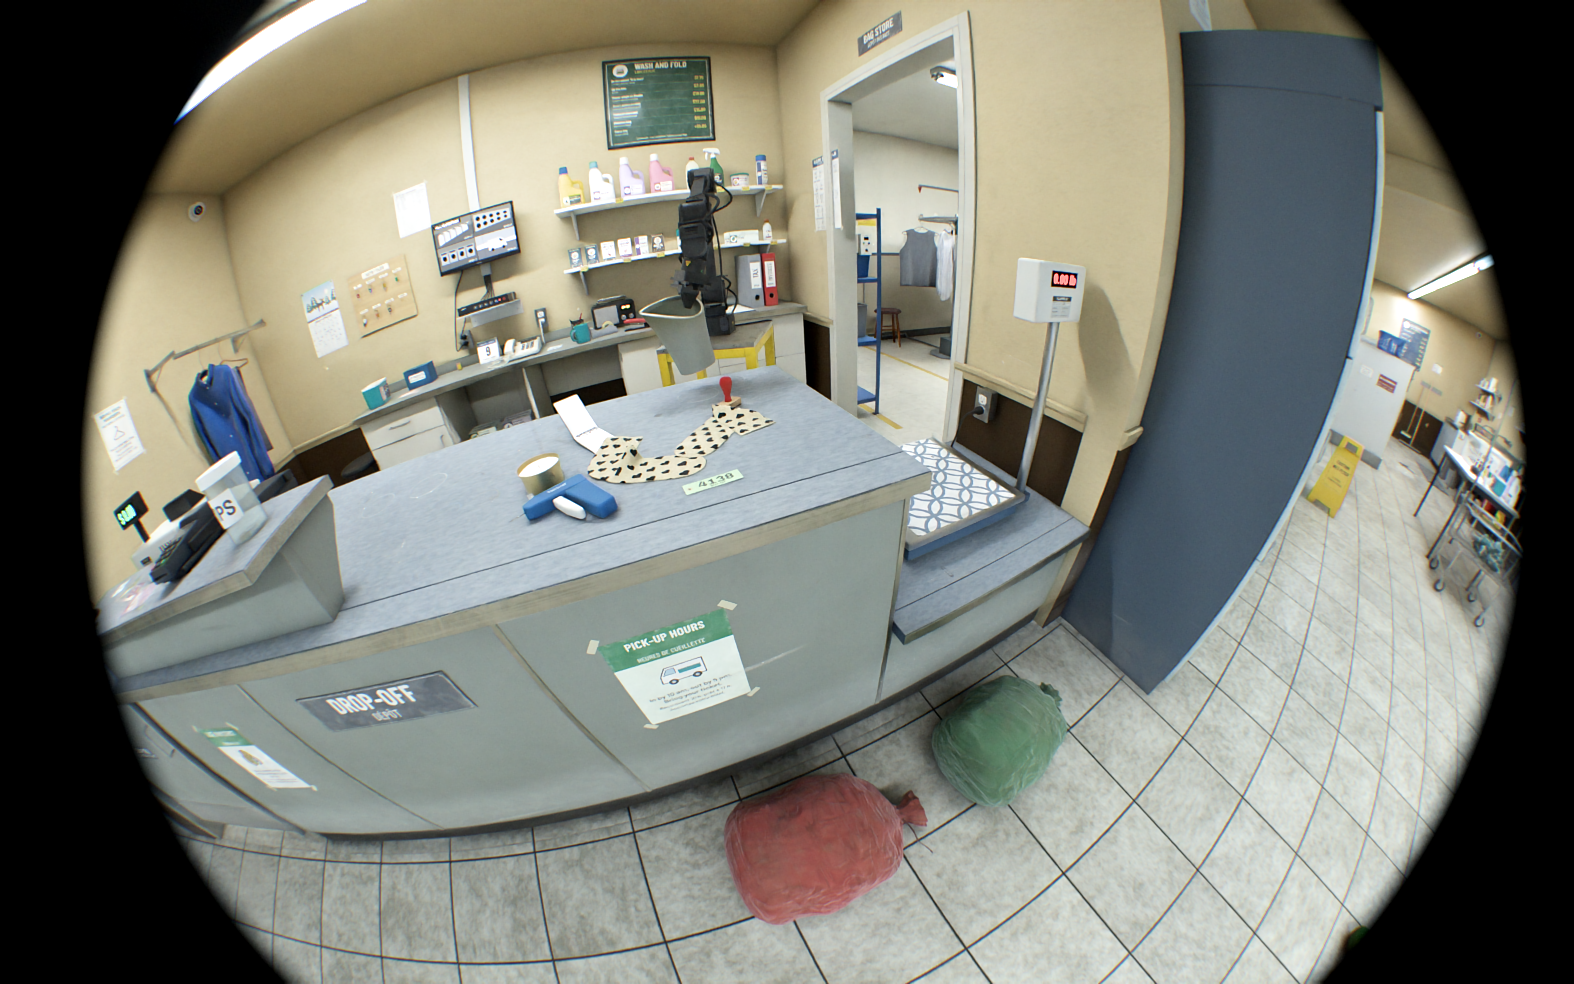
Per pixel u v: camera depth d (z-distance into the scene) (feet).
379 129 3.279
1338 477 4.795
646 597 1.818
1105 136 2.078
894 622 2.851
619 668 1.963
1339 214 0.879
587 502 1.769
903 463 2.062
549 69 4.308
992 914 1.941
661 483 2.014
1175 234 2.123
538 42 3.623
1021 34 2.111
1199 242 2.009
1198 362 2.385
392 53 2.049
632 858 2.484
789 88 5.839
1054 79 2.152
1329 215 0.954
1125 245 2.393
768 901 1.823
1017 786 2.495
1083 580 4.105
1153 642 3.256
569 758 2.186
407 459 5.424
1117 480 3.406
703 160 6.500
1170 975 0.907
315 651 0.960
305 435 4.926
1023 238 3.285
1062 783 2.798
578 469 2.198
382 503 1.992
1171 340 2.561
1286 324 1.582
